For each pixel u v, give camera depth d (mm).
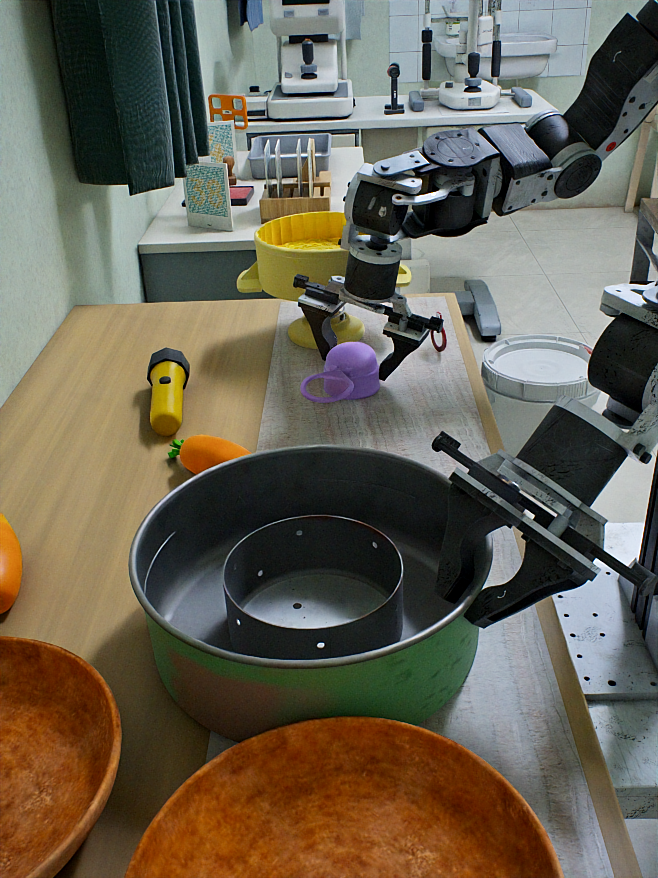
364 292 925
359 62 4004
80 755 540
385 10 3896
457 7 3880
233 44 3256
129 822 521
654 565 993
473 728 569
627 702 957
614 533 1224
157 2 1218
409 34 3937
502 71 3666
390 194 866
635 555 1179
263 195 1792
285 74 2616
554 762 544
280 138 2276
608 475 539
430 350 1088
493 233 4029
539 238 3937
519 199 925
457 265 3662
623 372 533
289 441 905
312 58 2583
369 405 967
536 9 3881
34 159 1144
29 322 1109
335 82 2592
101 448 911
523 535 535
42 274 1161
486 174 904
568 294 3323
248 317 1213
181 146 1310
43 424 963
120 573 728
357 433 914
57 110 1241
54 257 1211
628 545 1199
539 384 2088
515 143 909
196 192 1716
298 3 2533
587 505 541
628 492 2148
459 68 2789
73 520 798
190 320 1212
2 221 1032
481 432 905
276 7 2541
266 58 3999
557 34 3931
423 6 3879
